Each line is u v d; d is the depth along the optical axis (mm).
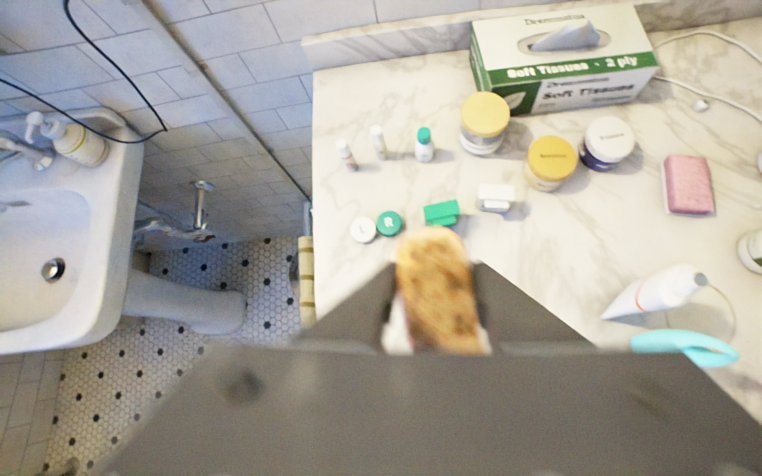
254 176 945
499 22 476
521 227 472
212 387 58
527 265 458
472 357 64
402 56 563
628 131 442
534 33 465
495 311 105
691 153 472
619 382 54
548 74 445
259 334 1343
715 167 463
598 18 462
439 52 562
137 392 1331
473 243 473
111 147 640
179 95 618
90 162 614
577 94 477
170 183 930
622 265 443
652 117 493
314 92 567
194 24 482
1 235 764
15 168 655
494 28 474
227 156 836
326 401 55
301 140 807
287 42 536
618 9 463
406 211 495
